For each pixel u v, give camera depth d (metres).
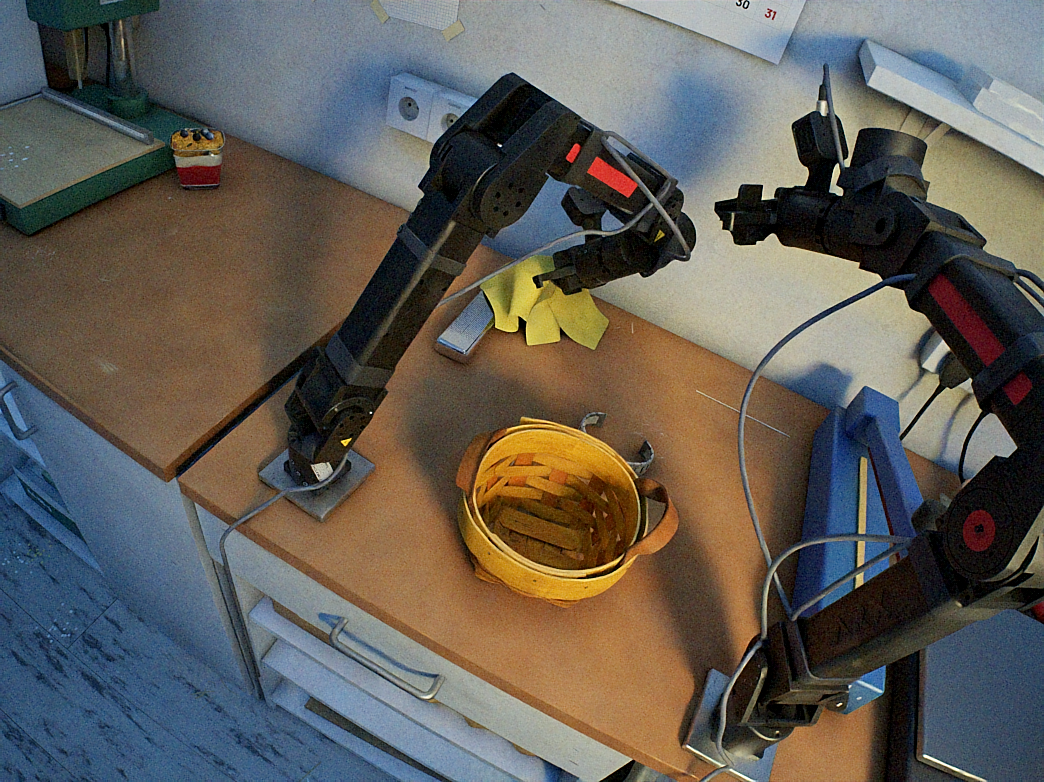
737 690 0.517
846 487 0.754
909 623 0.362
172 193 1.012
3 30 0.933
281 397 0.751
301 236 1.001
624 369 0.941
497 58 0.910
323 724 1.188
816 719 0.508
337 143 1.127
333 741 1.251
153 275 0.854
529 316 0.919
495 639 0.596
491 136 0.561
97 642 1.259
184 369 0.746
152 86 1.240
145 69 1.220
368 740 1.179
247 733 1.217
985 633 0.644
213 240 0.943
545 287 0.922
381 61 0.992
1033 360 0.305
